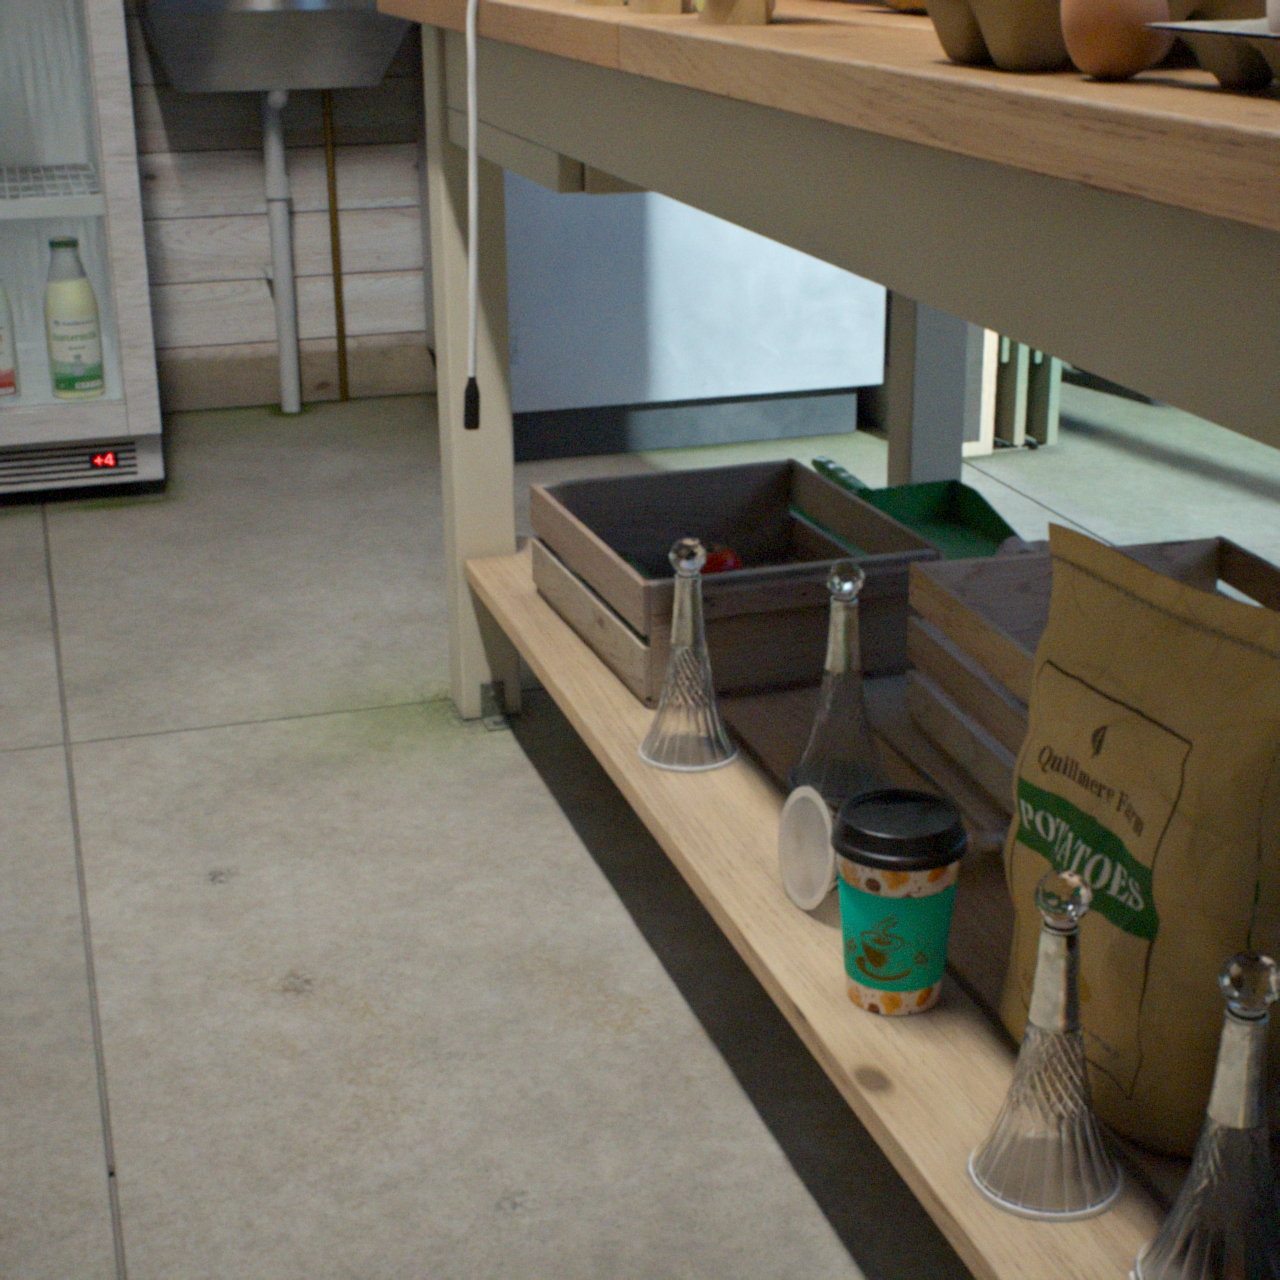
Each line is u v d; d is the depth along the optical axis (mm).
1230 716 1115
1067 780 1237
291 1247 1444
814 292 3463
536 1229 1461
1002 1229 1135
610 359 3396
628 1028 1721
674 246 3366
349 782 2212
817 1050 1339
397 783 2209
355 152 3816
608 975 1807
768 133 1251
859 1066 1296
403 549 3016
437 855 2040
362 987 1791
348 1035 1715
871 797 1366
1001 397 3517
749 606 1856
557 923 1901
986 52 946
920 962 1338
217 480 3392
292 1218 1476
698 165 1384
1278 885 1140
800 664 1911
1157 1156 1199
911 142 937
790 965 1420
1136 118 748
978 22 916
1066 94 801
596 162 1624
